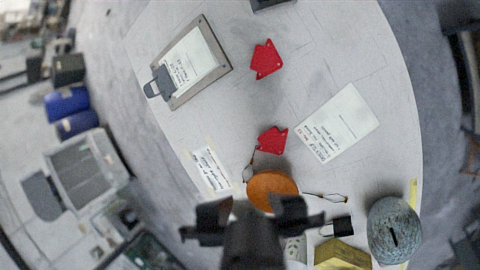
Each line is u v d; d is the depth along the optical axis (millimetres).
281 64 283
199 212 176
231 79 338
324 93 286
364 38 225
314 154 332
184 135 437
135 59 410
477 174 489
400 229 194
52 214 1095
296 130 328
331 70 268
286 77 300
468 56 385
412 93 221
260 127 354
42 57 1536
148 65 400
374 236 235
